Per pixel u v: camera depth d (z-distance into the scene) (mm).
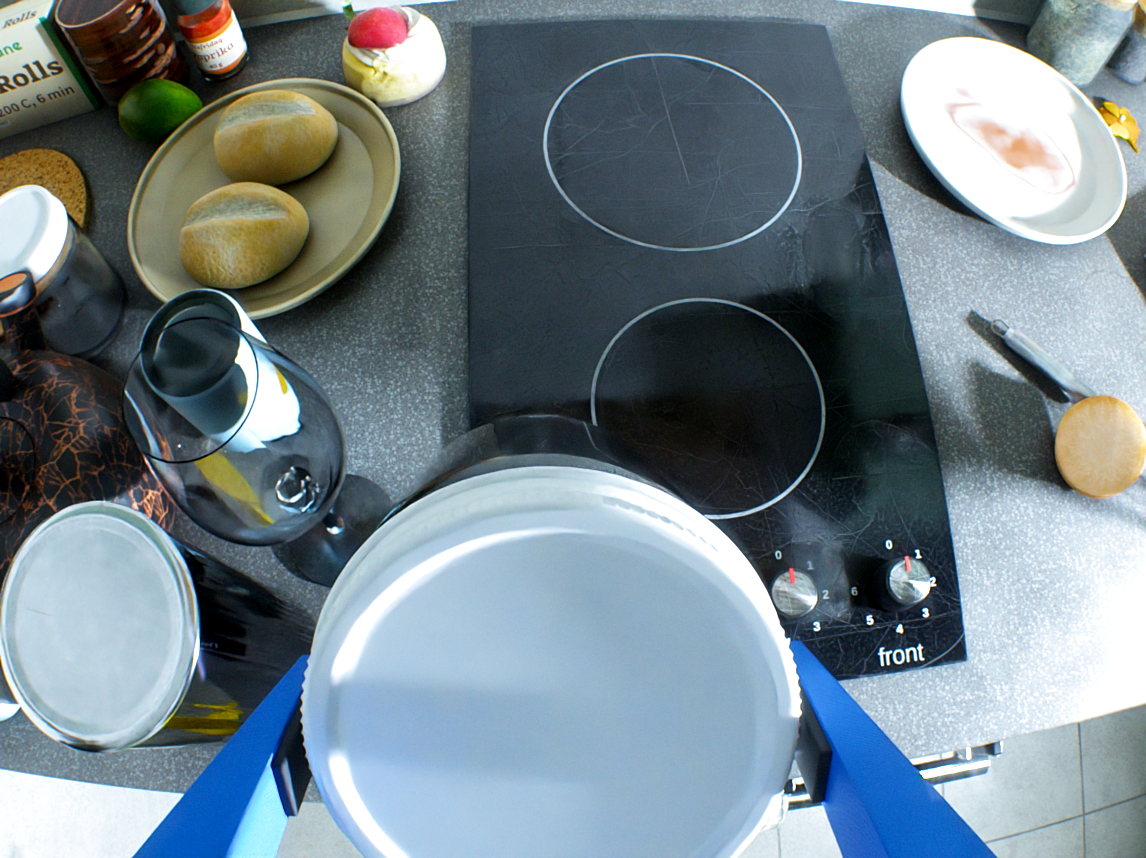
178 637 287
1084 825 1252
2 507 371
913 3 655
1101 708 464
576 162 576
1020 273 566
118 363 526
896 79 624
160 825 92
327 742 112
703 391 522
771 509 499
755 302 543
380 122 571
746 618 115
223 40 569
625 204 565
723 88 603
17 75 531
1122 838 1239
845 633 475
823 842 1257
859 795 100
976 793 1280
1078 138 609
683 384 523
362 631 112
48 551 296
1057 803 1269
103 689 279
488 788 116
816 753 114
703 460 508
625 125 588
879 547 492
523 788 116
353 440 513
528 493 115
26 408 386
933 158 585
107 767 438
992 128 604
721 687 117
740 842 119
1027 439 524
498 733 115
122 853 883
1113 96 639
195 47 564
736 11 642
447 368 529
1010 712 465
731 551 128
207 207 509
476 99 594
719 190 571
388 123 566
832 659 470
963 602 488
